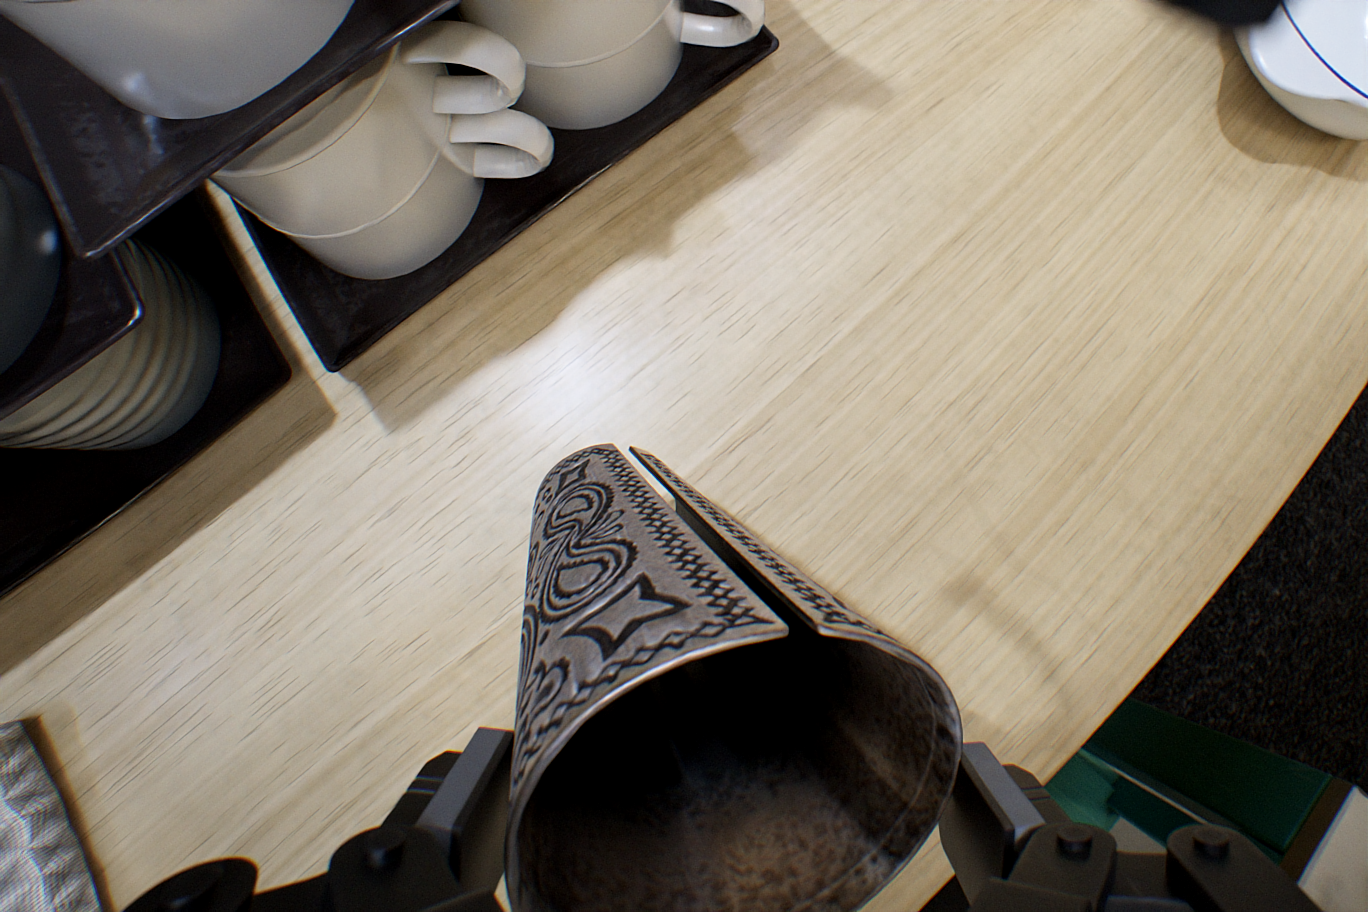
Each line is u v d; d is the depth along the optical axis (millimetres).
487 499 269
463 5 258
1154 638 290
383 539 255
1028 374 324
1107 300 342
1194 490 316
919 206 344
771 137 344
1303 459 329
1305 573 1118
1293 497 1165
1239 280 357
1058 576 295
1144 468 317
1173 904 89
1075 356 330
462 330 291
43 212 181
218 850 206
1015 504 303
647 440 289
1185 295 349
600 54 280
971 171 354
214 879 75
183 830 206
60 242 184
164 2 131
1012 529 299
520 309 298
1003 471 307
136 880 201
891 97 361
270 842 209
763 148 341
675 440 291
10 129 192
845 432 303
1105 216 357
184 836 206
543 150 285
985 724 268
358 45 177
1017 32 385
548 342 296
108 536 232
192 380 245
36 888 190
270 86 169
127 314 177
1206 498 316
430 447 272
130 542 233
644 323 305
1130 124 377
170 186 152
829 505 292
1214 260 358
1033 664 280
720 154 337
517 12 248
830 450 300
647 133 320
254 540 243
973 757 129
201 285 265
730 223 327
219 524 242
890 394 312
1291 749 1005
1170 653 1043
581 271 308
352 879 78
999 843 104
